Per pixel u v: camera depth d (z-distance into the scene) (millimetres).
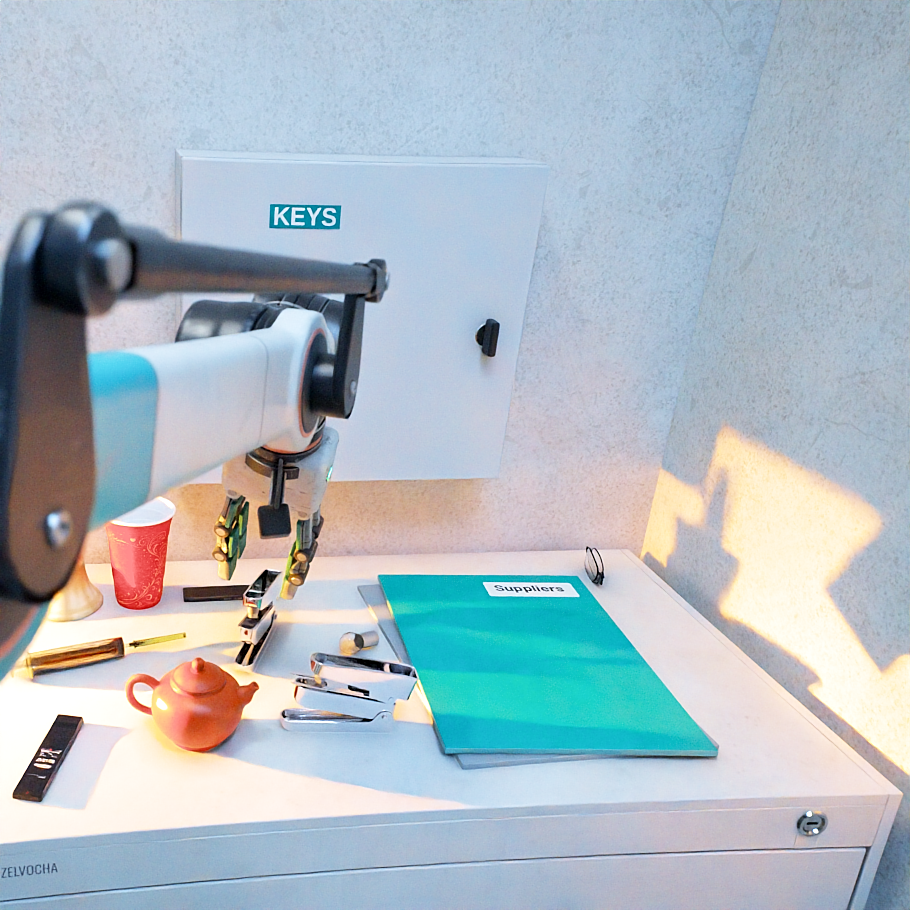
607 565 1189
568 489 1202
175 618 1031
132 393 351
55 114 951
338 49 963
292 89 971
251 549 1173
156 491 392
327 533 1179
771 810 828
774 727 909
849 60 920
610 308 1113
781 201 999
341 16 953
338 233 947
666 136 1045
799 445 974
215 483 1036
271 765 821
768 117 1020
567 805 798
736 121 1049
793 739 894
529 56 992
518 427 1157
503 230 970
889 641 877
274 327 576
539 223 972
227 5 935
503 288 994
